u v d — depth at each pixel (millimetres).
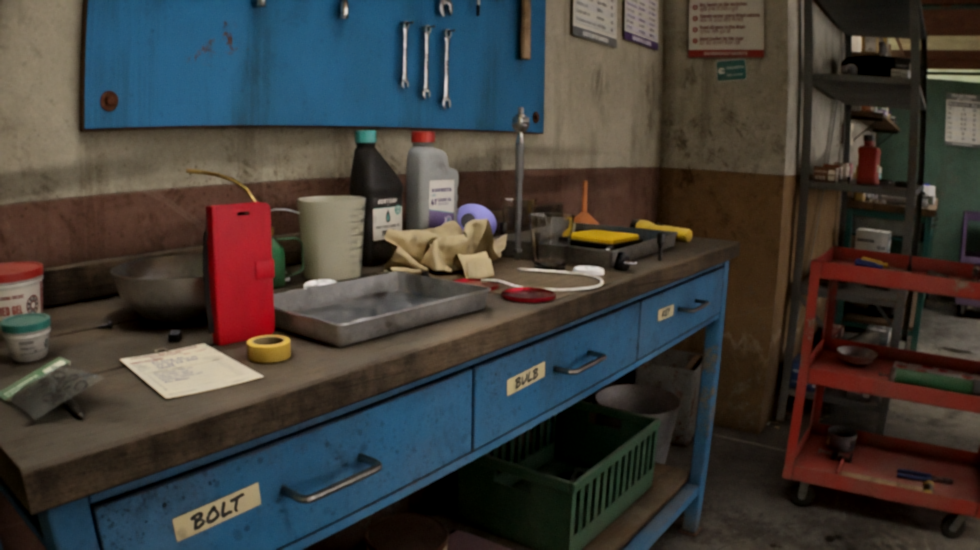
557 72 2024
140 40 1000
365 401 773
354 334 803
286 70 1246
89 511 511
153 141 1070
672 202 2702
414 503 1746
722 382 2679
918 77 2216
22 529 934
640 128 2526
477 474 1606
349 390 719
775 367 2676
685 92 2596
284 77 1245
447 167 1421
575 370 1083
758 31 2373
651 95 2574
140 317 902
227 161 1195
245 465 645
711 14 2468
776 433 2616
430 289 1056
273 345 731
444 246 1244
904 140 4969
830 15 2901
